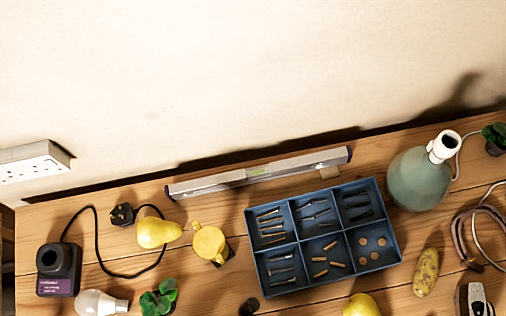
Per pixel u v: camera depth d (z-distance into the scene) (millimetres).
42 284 893
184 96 730
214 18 562
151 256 926
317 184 951
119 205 948
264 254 904
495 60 799
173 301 864
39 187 979
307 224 918
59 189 1012
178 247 931
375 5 593
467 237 879
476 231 882
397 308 844
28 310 906
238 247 917
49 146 775
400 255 850
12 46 534
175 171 1037
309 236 909
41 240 960
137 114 756
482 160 935
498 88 921
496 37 721
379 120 971
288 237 912
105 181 1017
